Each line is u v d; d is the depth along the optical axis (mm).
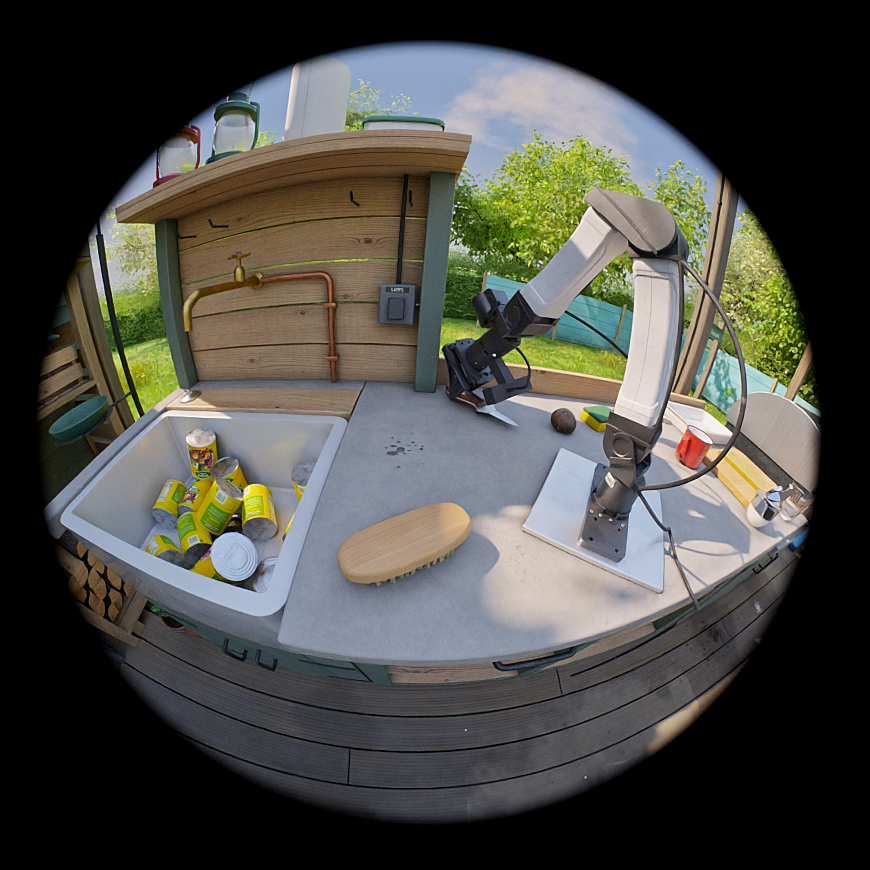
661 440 561
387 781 391
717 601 820
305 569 257
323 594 236
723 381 4727
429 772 429
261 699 557
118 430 627
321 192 415
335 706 611
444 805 325
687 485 410
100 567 500
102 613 439
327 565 266
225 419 510
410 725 584
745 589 809
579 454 481
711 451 501
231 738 388
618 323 7157
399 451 450
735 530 291
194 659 584
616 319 7093
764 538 257
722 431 616
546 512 343
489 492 385
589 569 274
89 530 196
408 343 630
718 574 227
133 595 624
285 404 554
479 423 547
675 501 371
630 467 276
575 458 452
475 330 7143
